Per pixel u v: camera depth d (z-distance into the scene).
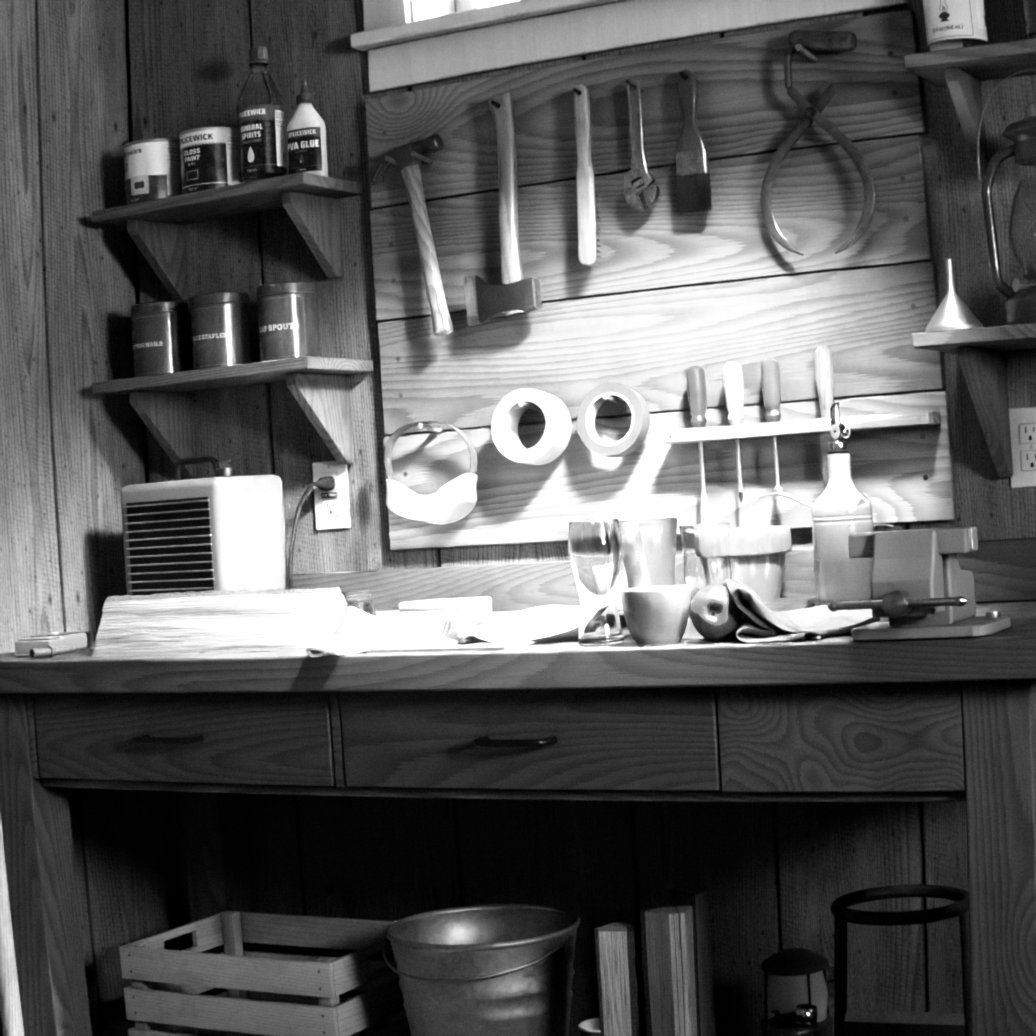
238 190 3.236
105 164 3.503
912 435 2.878
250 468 3.468
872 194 2.845
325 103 3.361
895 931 2.945
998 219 2.817
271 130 3.284
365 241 3.335
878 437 2.903
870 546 2.271
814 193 2.930
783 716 2.412
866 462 2.914
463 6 3.382
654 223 3.058
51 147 3.374
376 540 3.351
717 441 3.027
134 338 3.399
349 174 3.344
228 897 3.424
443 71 3.228
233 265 3.468
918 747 2.331
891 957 2.949
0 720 3.025
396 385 3.294
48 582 3.332
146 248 3.418
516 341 3.183
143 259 3.564
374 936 3.204
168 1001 3.045
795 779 2.408
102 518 3.465
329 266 3.325
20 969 3.037
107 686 2.851
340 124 3.349
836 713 2.379
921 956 2.926
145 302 3.383
